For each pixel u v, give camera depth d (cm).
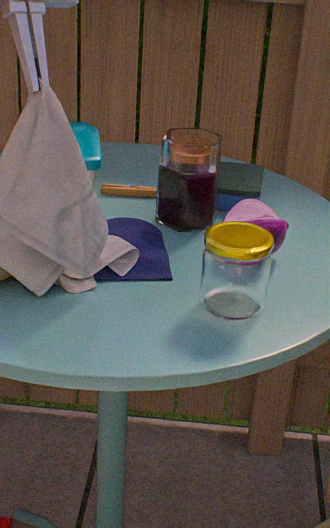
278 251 97.9
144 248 93.8
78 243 84.4
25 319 82.1
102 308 84.7
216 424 179.8
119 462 117.0
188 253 96.1
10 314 82.8
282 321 84.5
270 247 80.8
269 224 91.7
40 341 79.0
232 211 94.7
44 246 82.2
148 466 167.2
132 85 143.7
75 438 173.3
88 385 75.2
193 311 85.2
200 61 306.7
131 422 178.8
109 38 140.1
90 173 105.5
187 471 166.5
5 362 75.8
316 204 110.6
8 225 80.8
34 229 81.3
